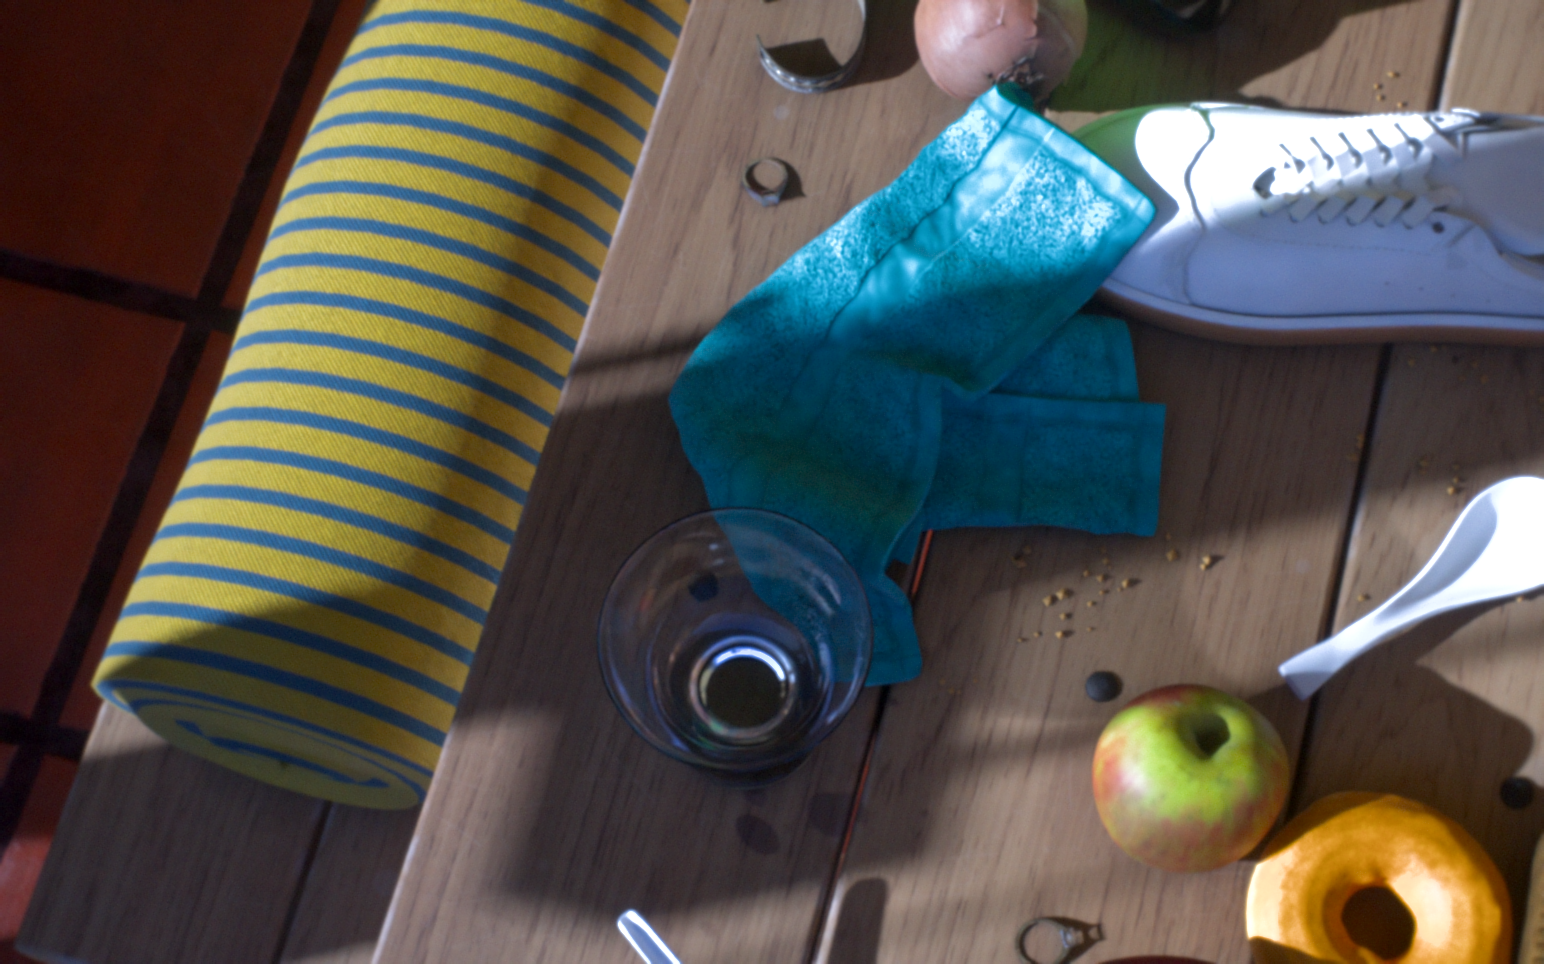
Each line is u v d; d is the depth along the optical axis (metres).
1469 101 1.056
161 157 1.920
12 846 1.725
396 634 1.155
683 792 0.954
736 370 0.994
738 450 0.973
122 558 1.802
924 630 0.976
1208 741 0.904
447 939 0.936
